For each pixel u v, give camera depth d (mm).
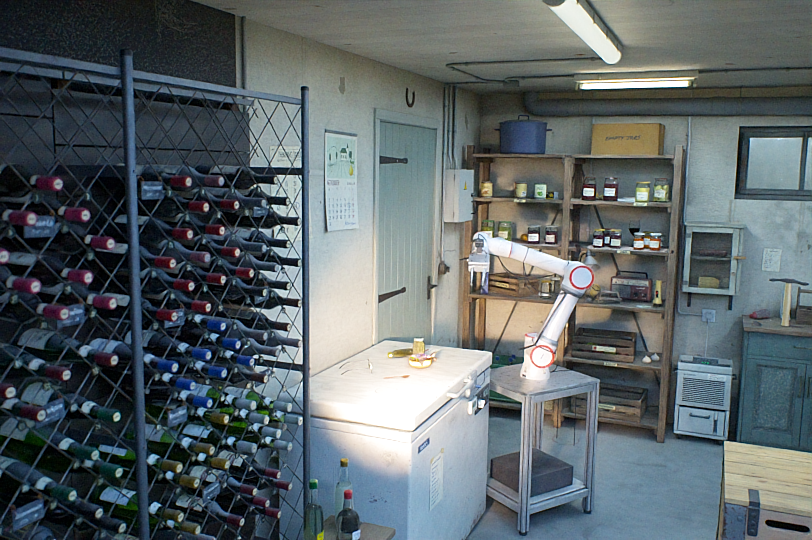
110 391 2170
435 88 4580
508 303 5571
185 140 2401
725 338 5016
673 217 4623
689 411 4813
